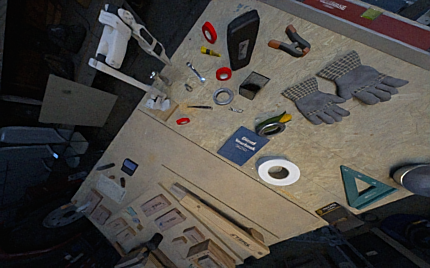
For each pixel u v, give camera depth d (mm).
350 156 344
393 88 276
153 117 526
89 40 1195
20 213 1803
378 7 281
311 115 335
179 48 438
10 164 2080
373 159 330
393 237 1100
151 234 611
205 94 439
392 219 1052
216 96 416
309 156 374
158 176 548
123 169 622
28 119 1818
